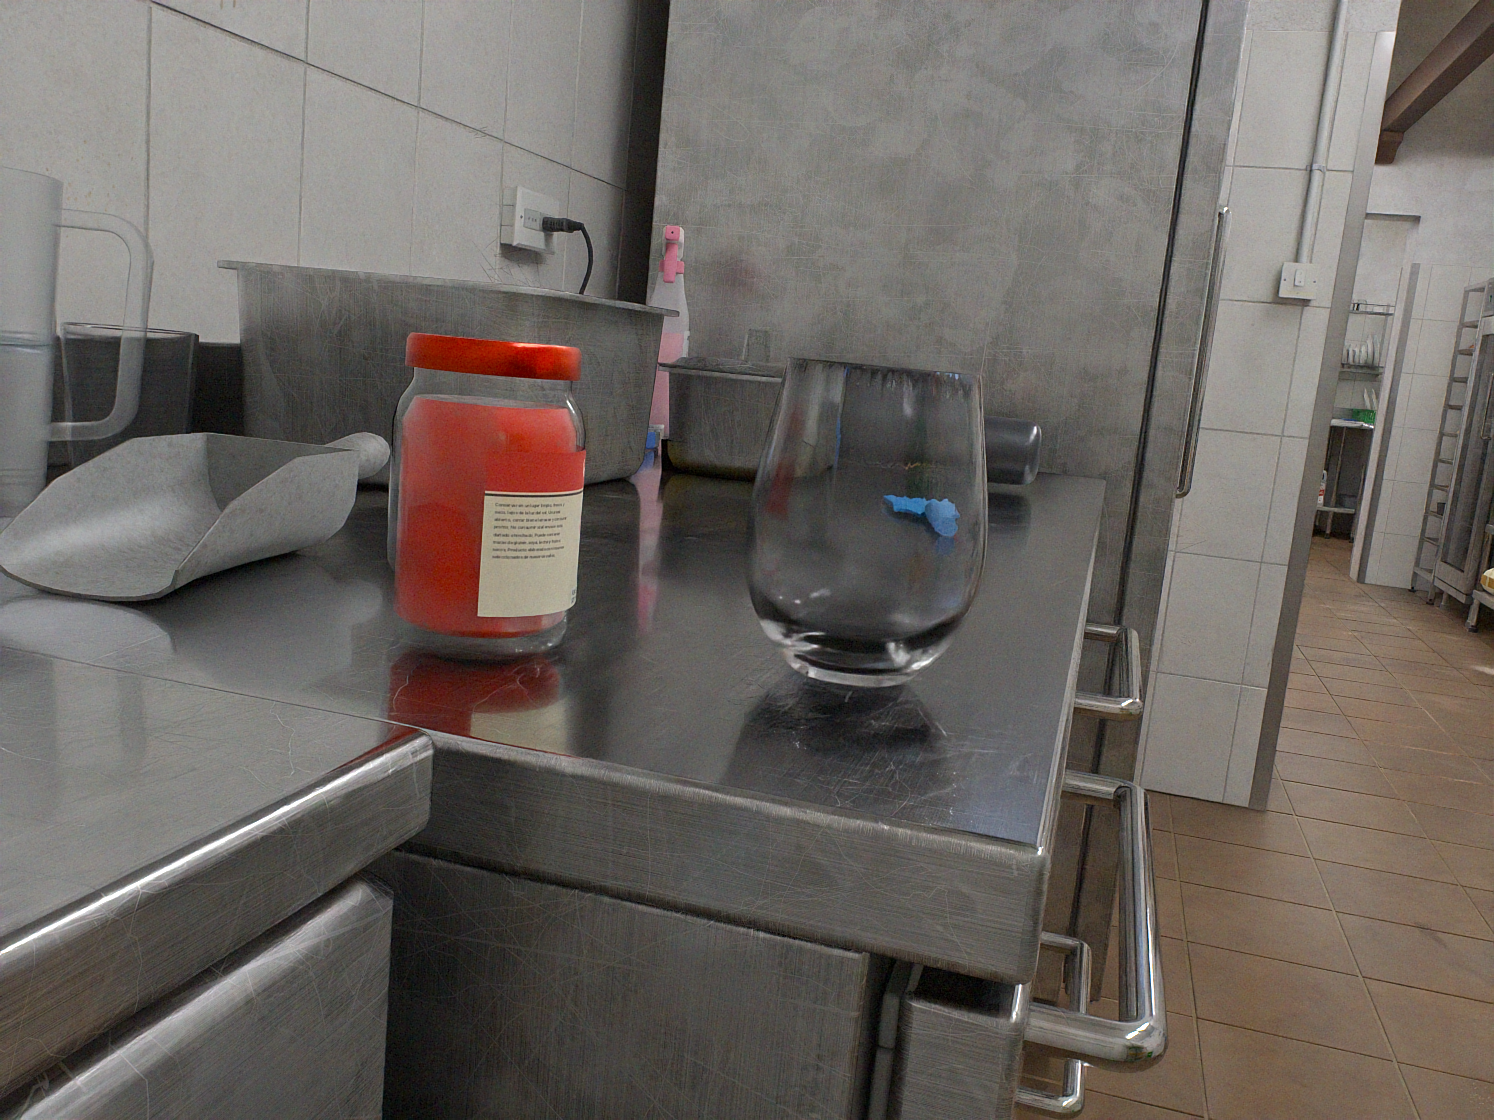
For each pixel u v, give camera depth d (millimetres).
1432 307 7123
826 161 1738
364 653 459
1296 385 2986
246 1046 280
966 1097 374
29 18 888
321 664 440
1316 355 2965
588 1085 381
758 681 472
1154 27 1598
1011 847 333
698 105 1779
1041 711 467
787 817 348
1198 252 1619
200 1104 267
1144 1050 452
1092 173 1642
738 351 1808
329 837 294
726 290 1802
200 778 287
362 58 1262
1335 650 5282
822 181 1743
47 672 355
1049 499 1299
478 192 1516
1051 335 1682
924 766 390
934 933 340
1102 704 933
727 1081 368
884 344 1747
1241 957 2299
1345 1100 1857
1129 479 1677
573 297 880
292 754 308
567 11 1676
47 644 433
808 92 1732
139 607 496
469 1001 390
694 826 356
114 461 572
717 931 362
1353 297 10013
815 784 364
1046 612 667
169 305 1054
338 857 299
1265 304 2983
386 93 1310
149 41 998
